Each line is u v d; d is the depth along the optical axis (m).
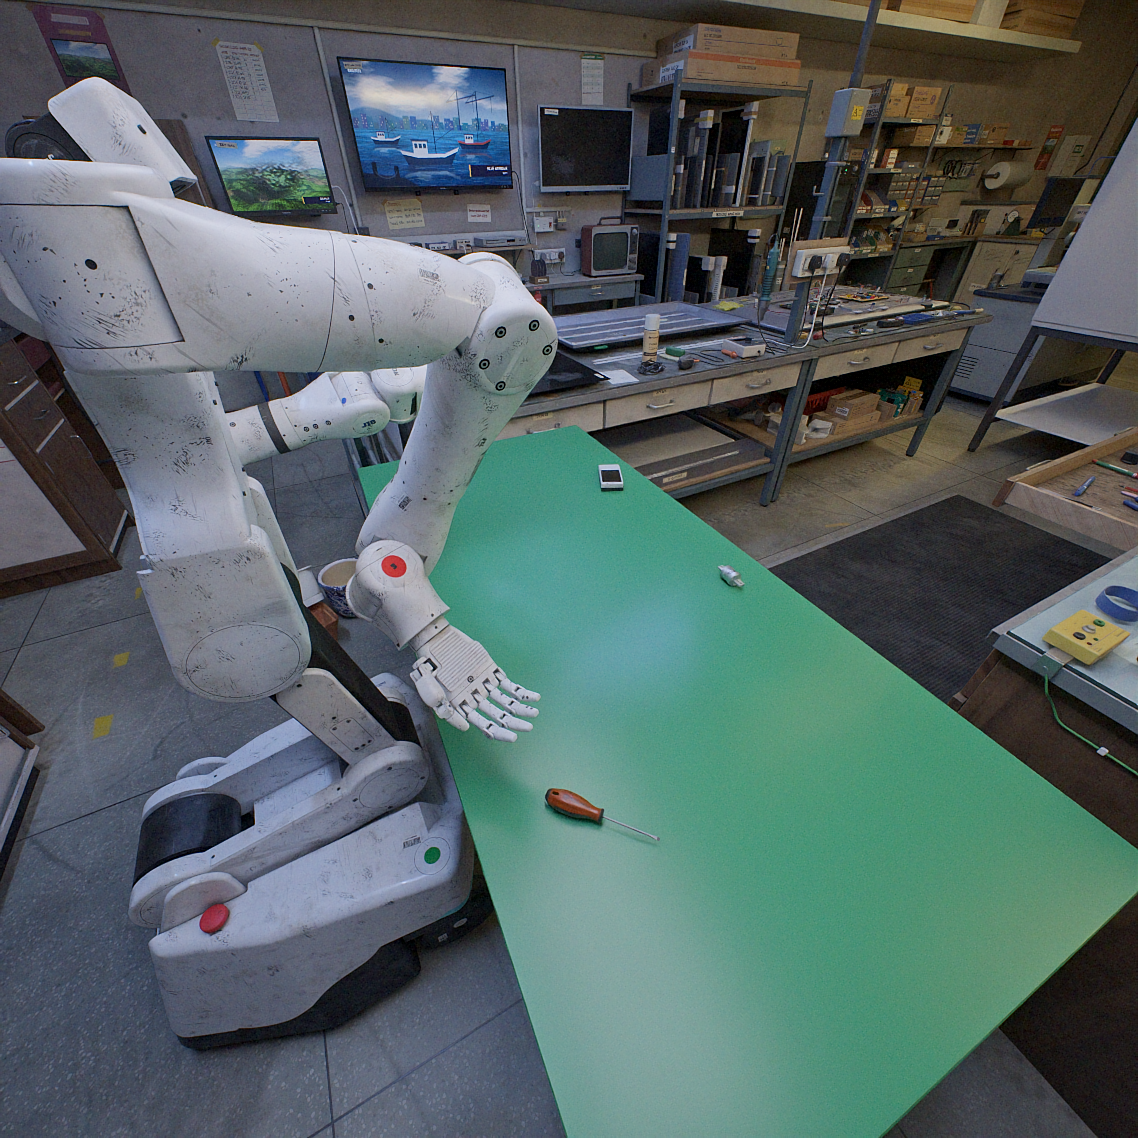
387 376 0.815
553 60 3.138
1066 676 0.684
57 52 2.294
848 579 2.086
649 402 1.857
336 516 2.562
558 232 3.712
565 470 1.363
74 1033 0.994
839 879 0.553
